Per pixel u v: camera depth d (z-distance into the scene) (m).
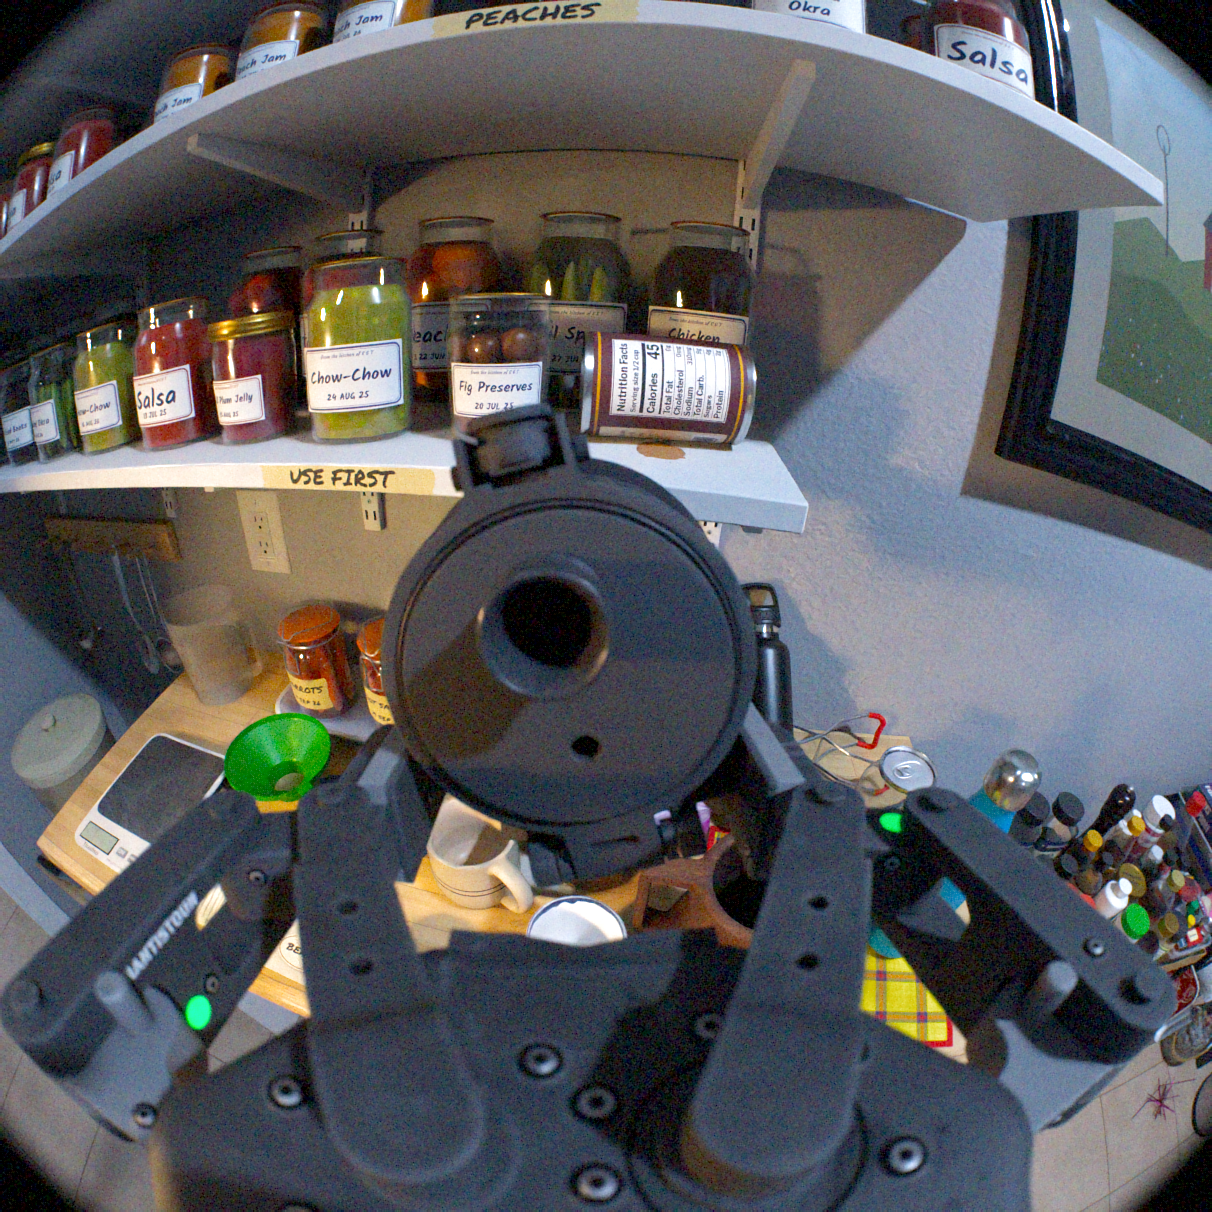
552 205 0.451
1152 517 0.496
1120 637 0.596
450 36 0.170
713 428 0.354
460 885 0.442
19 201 0.210
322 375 0.316
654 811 0.096
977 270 0.414
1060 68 0.218
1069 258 0.352
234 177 0.335
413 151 0.383
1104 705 0.661
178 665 0.791
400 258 0.305
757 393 0.529
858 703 0.714
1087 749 0.712
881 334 0.474
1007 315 0.430
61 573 0.815
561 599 0.284
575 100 0.279
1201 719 0.643
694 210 0.439
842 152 0.312
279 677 0.756
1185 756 0.695
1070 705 0.670
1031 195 0.248
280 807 0.556
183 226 0.457
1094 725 0.684
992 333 0.445
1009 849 0.061
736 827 0.104
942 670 0.669
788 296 0.472
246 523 0.680
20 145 0.220
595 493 0.082
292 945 0.411
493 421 0.078
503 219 0.462
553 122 0.329
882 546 0.594
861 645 0.666
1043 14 0.170
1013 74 0.149
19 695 0.698
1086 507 0.517
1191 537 0.490
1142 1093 0.524
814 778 0.094
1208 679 0.597
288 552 0.702
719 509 0.299
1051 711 0.680
